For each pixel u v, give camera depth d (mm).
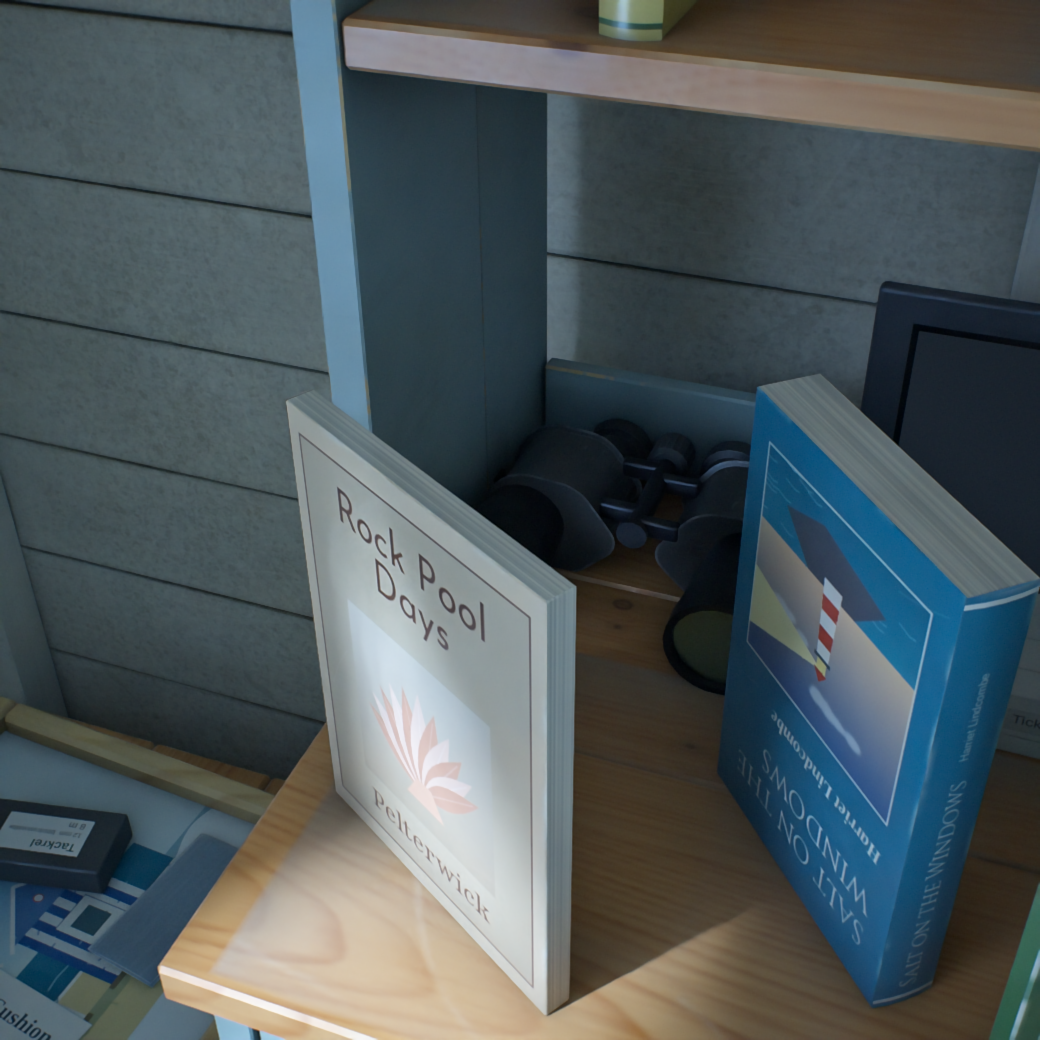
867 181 722
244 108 832
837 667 488
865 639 465
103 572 1126
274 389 949
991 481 639
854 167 720
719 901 562
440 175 600
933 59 446
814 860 540
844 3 495
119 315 962
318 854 584
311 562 531
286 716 1146
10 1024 840
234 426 982
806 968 536
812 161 726
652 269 799
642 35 463
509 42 469
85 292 961
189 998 543
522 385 766
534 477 708
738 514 686
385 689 521
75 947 885
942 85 428
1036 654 628
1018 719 613
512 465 778
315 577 534
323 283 551
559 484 705
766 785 568
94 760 1009
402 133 555
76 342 991
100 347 986
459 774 497
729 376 817
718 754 627
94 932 894
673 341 817
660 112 741
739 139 733
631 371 839
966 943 544
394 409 604
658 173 761
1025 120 424
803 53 452
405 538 458
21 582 1153
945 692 425
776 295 777
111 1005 851
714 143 740
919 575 425
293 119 824
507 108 659
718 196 756
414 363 615
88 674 1212
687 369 824
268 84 816
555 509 712
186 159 868
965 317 600
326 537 510
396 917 557
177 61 830
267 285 901
